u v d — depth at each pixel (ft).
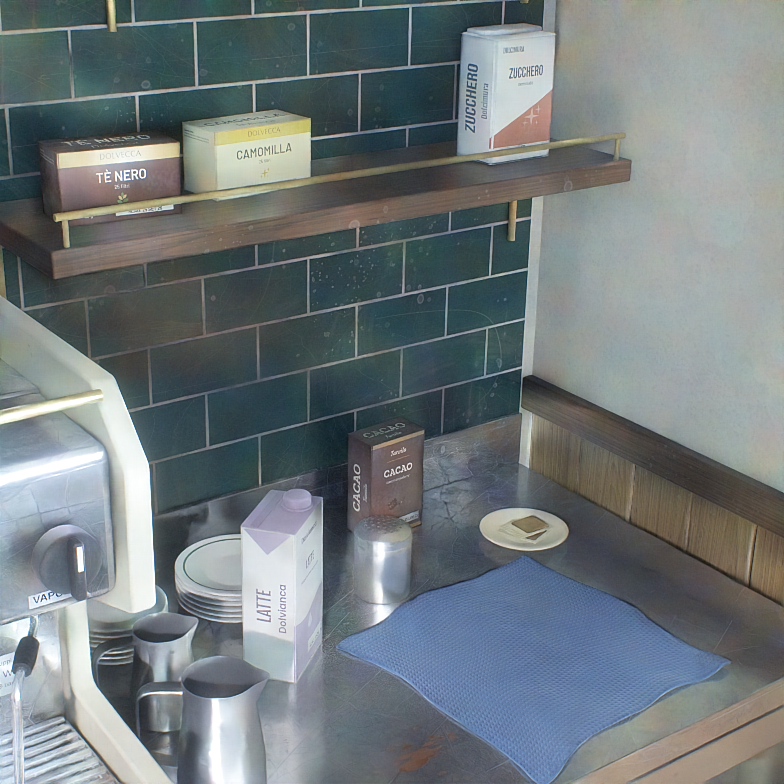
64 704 4.179
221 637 5.338
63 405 3.401
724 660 5.208
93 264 4.439
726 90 5.465
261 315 5.706
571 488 6.739
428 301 6.213
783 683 5.168
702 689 5.084
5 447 3.429
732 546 5.941
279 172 5.097
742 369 5.692
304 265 5.753
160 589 5.307
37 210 4.795
